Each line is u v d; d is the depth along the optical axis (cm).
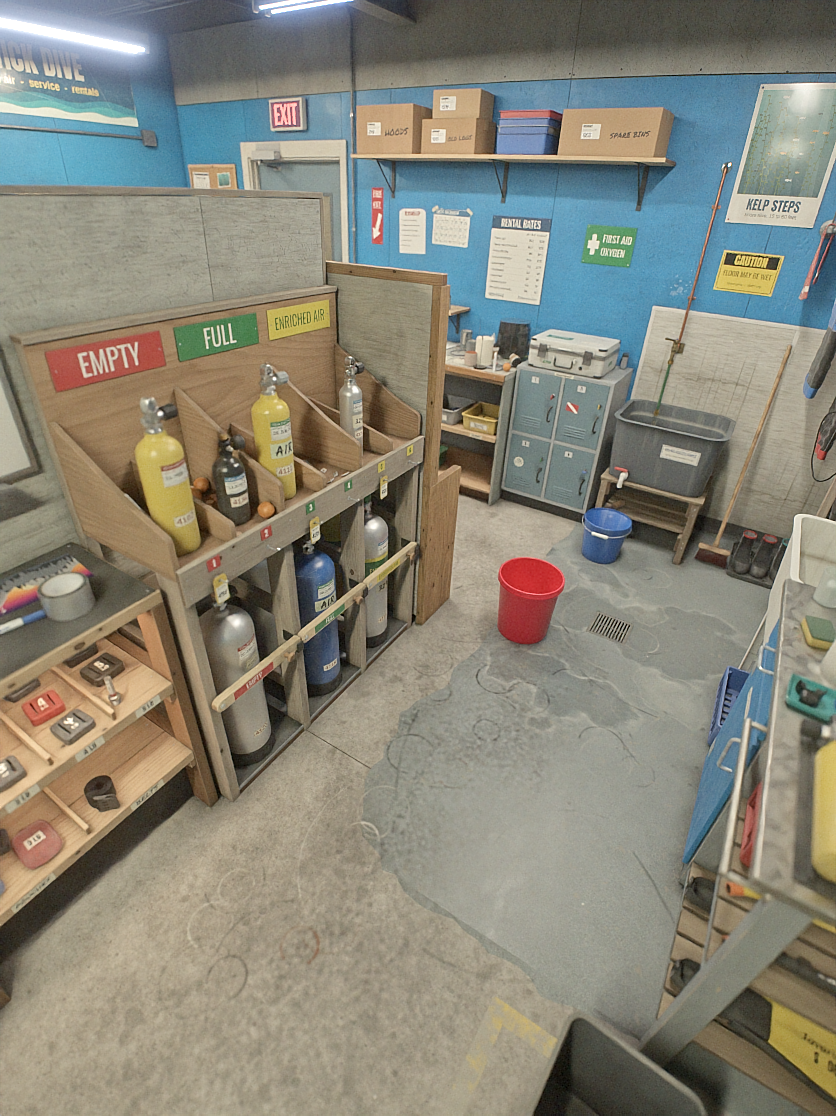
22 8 274.9
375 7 297.4
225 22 390.2
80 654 159.6
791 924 90.7
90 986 145.1
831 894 86.4
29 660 119.0
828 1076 121.5
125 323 147.0
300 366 210.0
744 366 314.9
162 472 133.5
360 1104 127.9
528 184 332.6
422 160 354.3
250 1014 142.1
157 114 433.2
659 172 295.1
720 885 126.3
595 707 236.0
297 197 189.1
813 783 103.0
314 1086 130.3
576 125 284.1
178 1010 141.9
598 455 341.0
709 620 288.6
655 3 263.4
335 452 195.6
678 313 320.9
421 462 231.2
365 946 157.0
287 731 214.5
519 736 221.8
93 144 402.3
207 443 170.0
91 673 153.8
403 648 263.0
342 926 161.2
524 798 198.7
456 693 240.0
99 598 138.0
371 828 187.2
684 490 312.0
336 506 185.3
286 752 211.7
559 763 211.7
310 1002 145.0
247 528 160.5
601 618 286.9
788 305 291.2
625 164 298.6
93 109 393.5
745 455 335.7
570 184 320.7
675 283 315.1
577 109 280.6
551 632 276.1
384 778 203.5
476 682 245.9
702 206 291.8
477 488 385.7
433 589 274.4
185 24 407.7
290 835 184.1
